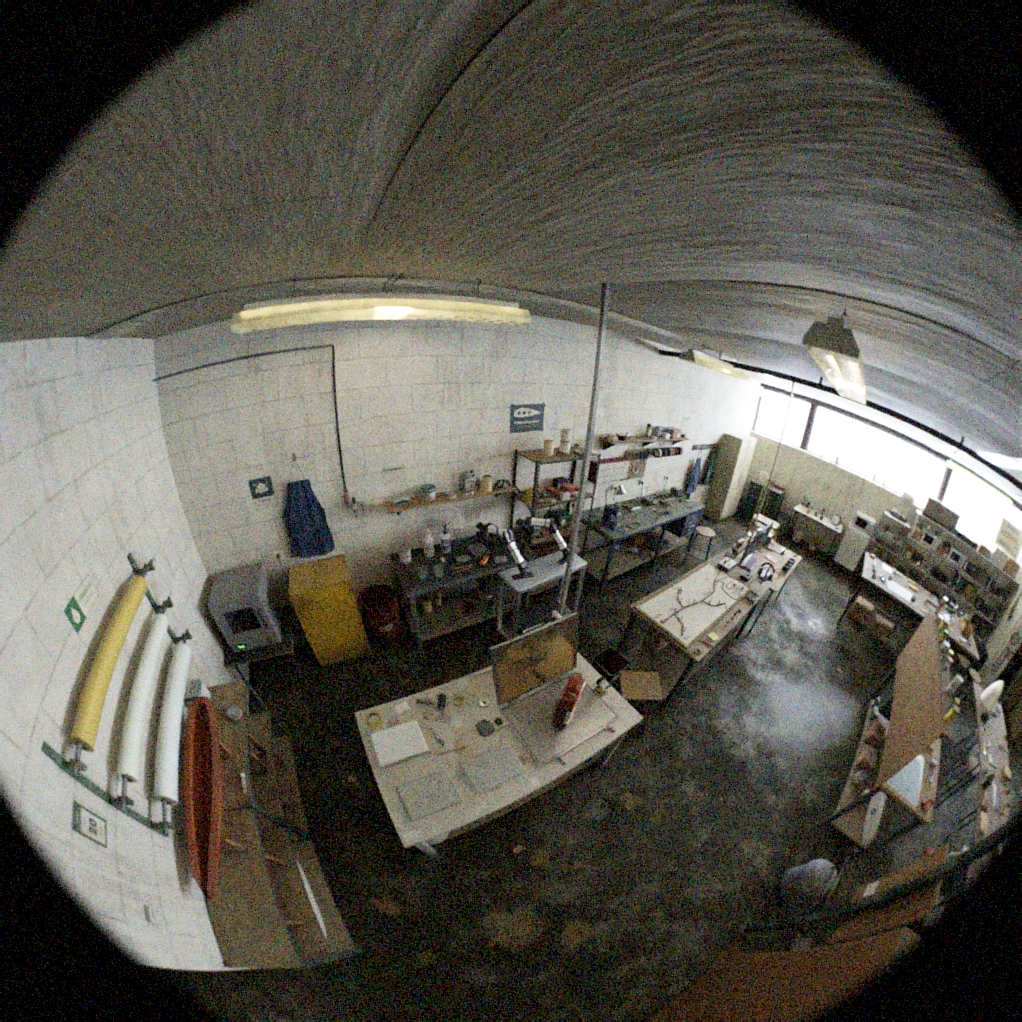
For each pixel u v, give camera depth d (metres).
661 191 0.435
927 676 1.043
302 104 0.139
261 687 2.364
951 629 1.717
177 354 1.385
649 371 4.000
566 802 1.885
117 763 0.393
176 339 1.328
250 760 1.289
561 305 2.140
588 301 1.902
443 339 2.549
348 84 0.132
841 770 1.559
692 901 1.006
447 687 1.969
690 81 0.115
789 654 3.090
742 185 0.311
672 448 4.792
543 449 3.396
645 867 1.342
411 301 1.337
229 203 0.318
